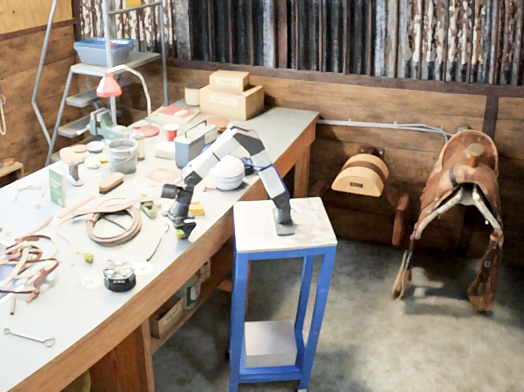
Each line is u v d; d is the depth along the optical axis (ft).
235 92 9.666
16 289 4.569
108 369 5.517
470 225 7.637
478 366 5.300
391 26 8.689
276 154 7.719
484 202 5.625
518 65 6.915
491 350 5.504
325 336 6.625
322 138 9.637
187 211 5.340
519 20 6.965
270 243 5.052
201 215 6.040
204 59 11.478
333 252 4.877
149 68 12.232
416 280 7.486
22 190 6.983
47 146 13.023
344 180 7.956
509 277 6.824
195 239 5.481
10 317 4.092
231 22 10.677
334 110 9.397
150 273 4.857
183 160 7.435
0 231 5.757
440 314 6.397
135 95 12.662
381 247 8.903
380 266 8.250
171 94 11.927
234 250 6.088
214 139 7.896
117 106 13.125
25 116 12.370
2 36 11.684
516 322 5.892
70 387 4.322
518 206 6.994
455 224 7.869
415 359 5.612
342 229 9.543
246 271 5.052
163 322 6.126
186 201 5.326
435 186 6.800
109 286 4.563
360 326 6.660
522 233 6.965
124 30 12.852
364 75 9.026
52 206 6.480
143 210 6.283
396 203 7.690
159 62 11.995
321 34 9.411
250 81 10.529
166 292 5.120
